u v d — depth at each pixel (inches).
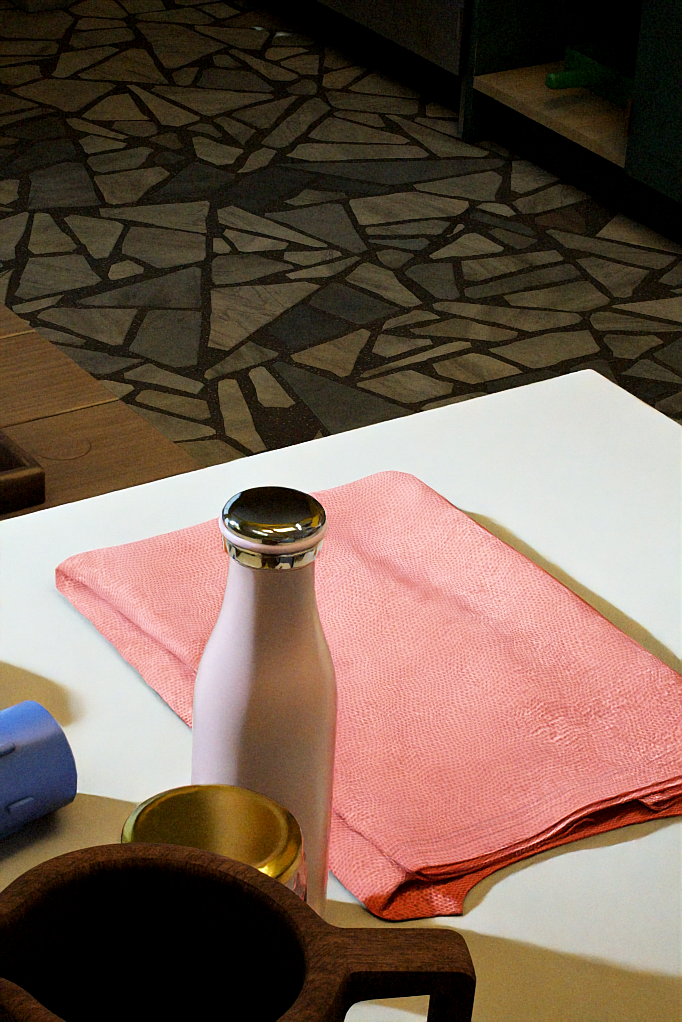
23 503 74.08
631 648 48.22
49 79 161.72
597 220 146.47
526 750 45.84
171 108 158.39
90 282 135.55
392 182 149.77
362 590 49.68
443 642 48.38
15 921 30.73
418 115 159.61
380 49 165.45
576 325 134.06
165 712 47.08
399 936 31.13
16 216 142.65
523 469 55.96
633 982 41.10
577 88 152.68
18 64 163.91
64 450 77.40
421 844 43.25
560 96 151.35
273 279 137.15
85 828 43.90
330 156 152.82
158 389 125.23
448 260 140.50
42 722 43.13
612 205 148.03
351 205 146.45
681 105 137.16
